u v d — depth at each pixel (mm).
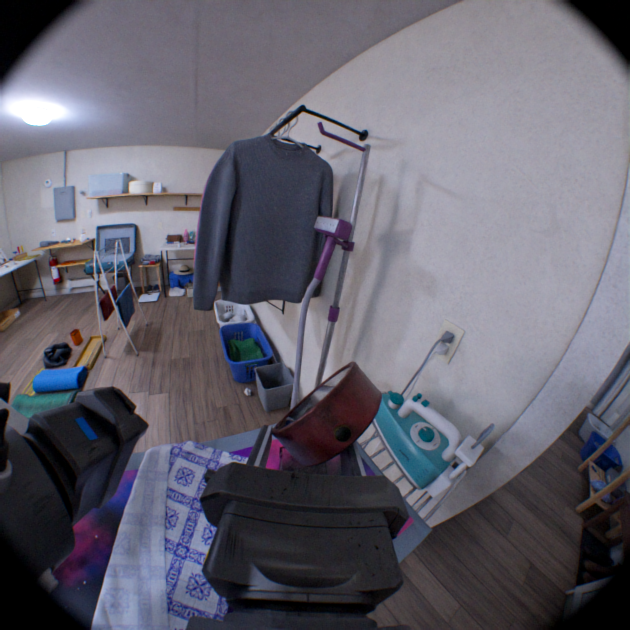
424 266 587
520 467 310
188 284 2953
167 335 1923
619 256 152
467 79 312
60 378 875
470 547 593
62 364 1053
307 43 555
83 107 632
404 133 550
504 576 380
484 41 215
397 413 437
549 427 271
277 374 1583
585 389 214
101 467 71
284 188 725
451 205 480
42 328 1259
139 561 116
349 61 663
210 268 729
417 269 610
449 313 530
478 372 458
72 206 1595
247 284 816
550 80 151
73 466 50
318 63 710
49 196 1327
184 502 230
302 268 887
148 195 2205
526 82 197
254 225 731
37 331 1186
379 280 753
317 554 54
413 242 609
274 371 1556
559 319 281
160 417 1115
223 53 589
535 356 330
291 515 72
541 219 289
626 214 125
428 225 554
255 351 1793
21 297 1409
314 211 807
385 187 669
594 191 174
